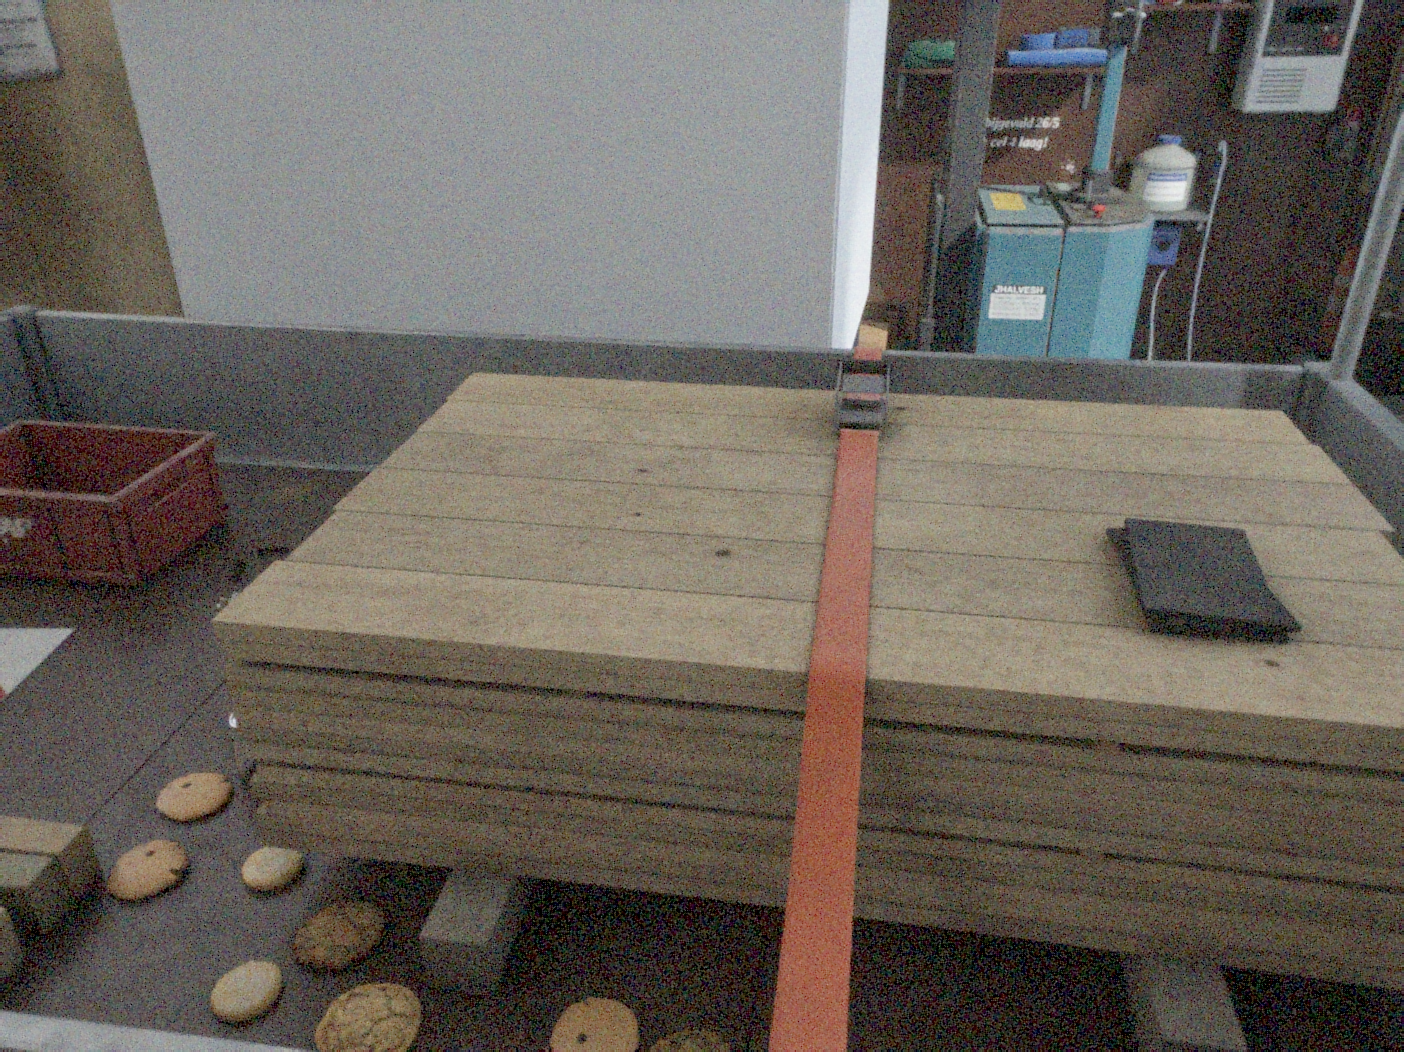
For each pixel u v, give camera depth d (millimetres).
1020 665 996
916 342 4195
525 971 1132
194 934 1183
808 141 1937
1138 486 1341
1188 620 1032
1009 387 2002
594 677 1030
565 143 2029
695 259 2073
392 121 2081
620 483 1360
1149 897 1034
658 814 1091
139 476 2082
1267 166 4392
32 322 2278
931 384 2023
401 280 2223
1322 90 4100
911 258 4772
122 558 1826
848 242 2256
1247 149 4283
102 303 3549
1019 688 964
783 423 1539
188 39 2097
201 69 2117
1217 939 1042
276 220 2223
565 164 2046
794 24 1859
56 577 1858
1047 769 985
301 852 1273
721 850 1095
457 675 1056
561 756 1078
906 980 1119
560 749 1070
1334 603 1091
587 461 1423
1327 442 1861
